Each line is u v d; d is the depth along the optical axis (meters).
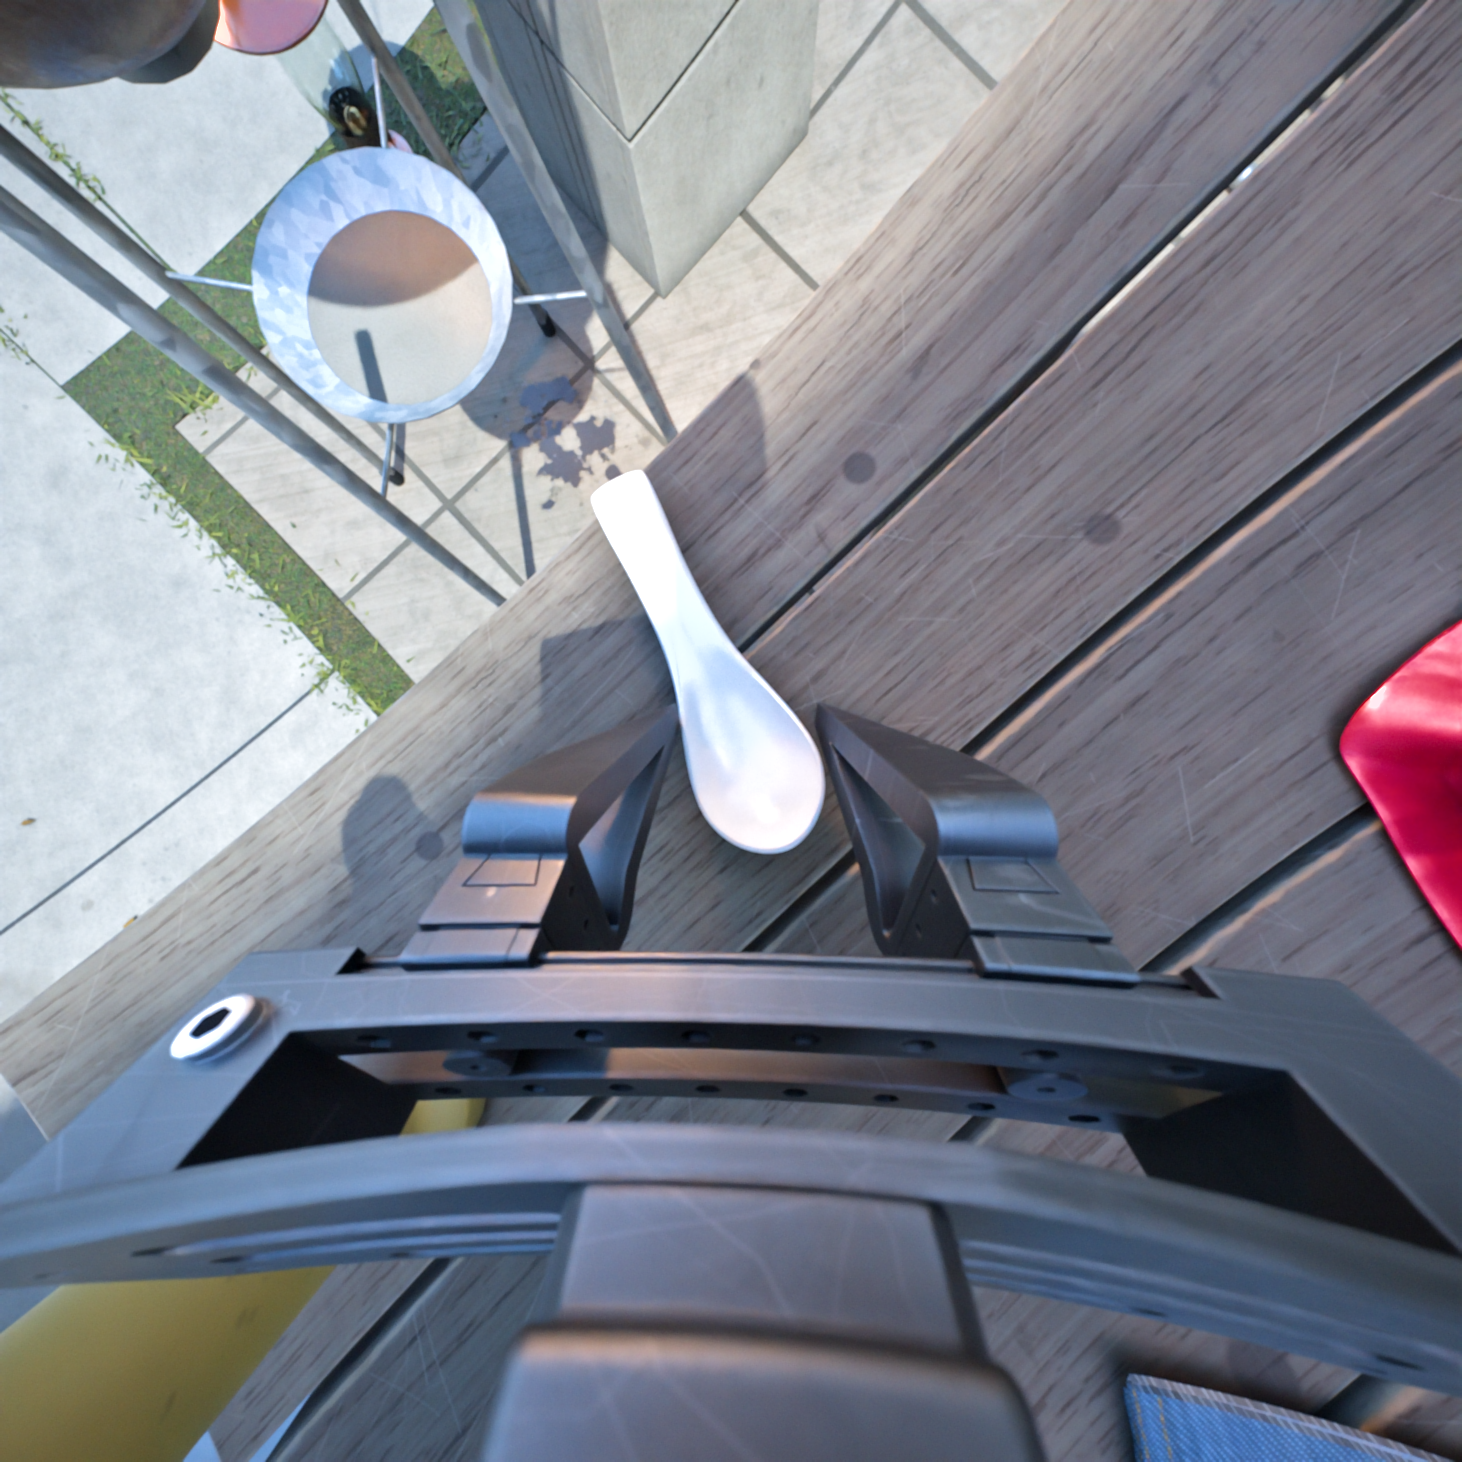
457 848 0.164
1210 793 0.142
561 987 0.058
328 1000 0.059
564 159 0.805
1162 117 0.158
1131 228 0.156
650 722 0.122
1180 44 0.159
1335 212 0.152
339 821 0.169
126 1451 0.088
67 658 0.901
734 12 0.655
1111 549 0.151
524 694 0.166
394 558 0.864
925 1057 0.058
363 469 0.881
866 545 0.159
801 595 0.171
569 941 0.075
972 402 0.157
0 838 0.885
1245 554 0.146
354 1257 0.062
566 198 0.876
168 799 0.866
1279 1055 0.052
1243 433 0.150
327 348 0.539
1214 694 0.144
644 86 0.630
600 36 0.586
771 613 0.160
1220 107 0.157
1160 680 0.146
